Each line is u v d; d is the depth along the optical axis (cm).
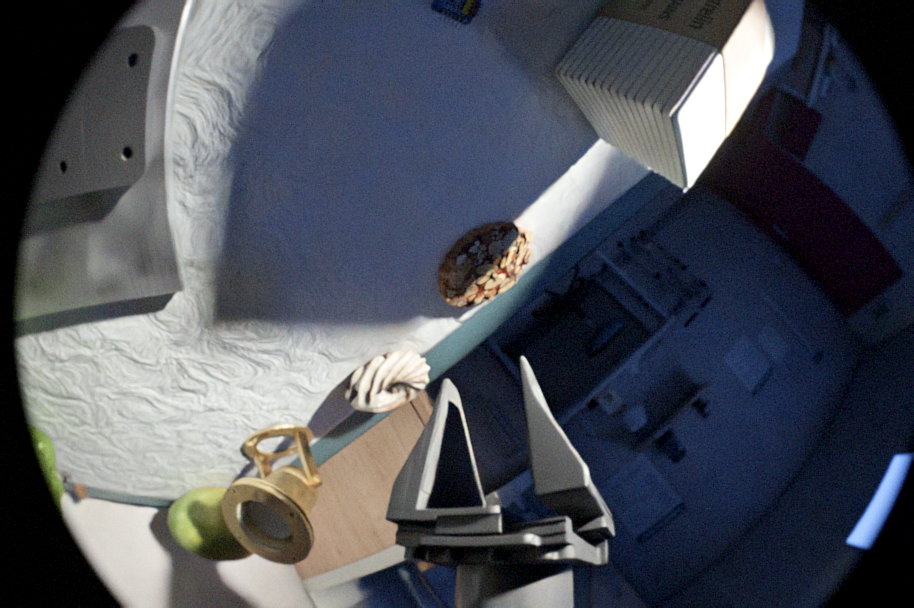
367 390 27.6
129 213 7.3
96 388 9.9
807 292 157.4
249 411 23.4
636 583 135.8
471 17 11.0
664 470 166.2
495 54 13.7
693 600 98.6
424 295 26.8
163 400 15.6
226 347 17.5
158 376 14.3
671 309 207.2
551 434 11.5
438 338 33.4
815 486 86.8
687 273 211.5
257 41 7.2
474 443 52.6
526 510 142.6
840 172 82.7
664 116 11.9
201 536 19.3
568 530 8.8
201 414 19.5
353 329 24.6
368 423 39.4
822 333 140.5
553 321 238.5
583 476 9.4
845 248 109.2
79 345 7.8
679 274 210.6
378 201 17.6
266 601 29.0
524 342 240.5
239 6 5.3
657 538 146.6
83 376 8.6
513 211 25.2
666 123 12.4
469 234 24.0
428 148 16.7
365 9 8.7
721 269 200.3
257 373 21.1
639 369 201.0
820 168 98.7
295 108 10.7
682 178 17.3
